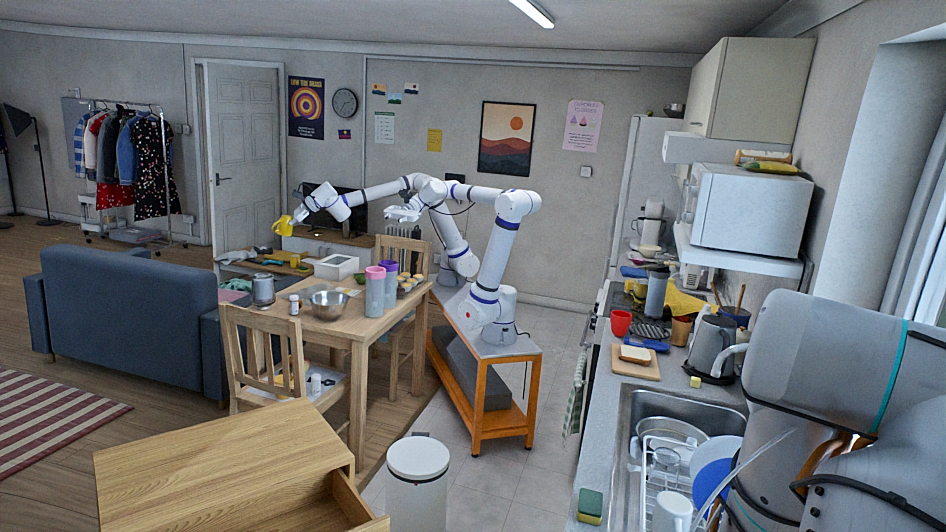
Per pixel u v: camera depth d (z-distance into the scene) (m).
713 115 2.286
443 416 3.360
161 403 3.311
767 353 0.459
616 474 1.491
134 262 3.262
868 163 1.605
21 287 4.914
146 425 3.095
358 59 5.363
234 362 2.544
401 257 5.355
